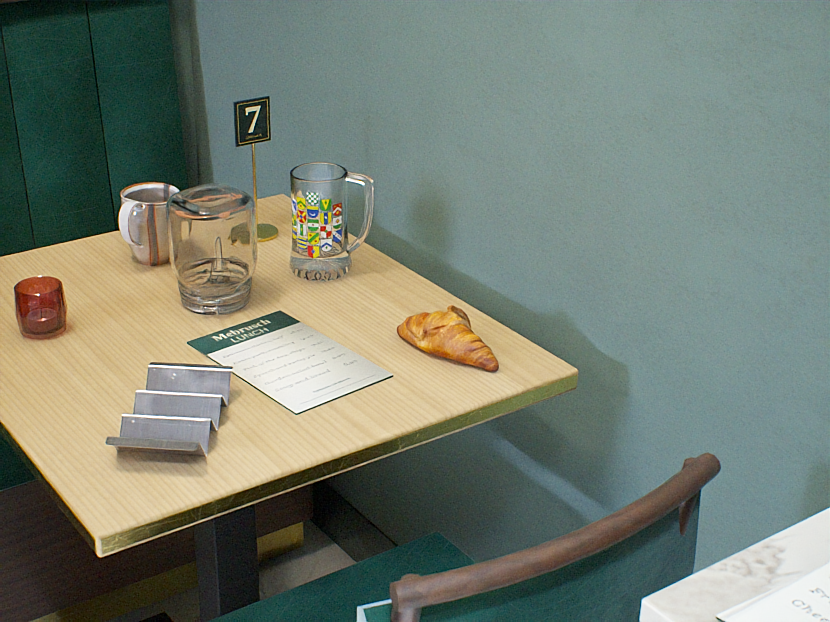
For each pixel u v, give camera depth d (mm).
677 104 1561
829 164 1398
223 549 1903
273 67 2357
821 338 1465
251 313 1816
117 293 1868
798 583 993
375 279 1922
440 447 2196
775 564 1034
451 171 1979
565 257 1805
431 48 1945
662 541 1327
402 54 2011
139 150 2543
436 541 1815
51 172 2455
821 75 1378
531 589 1215
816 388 1488
